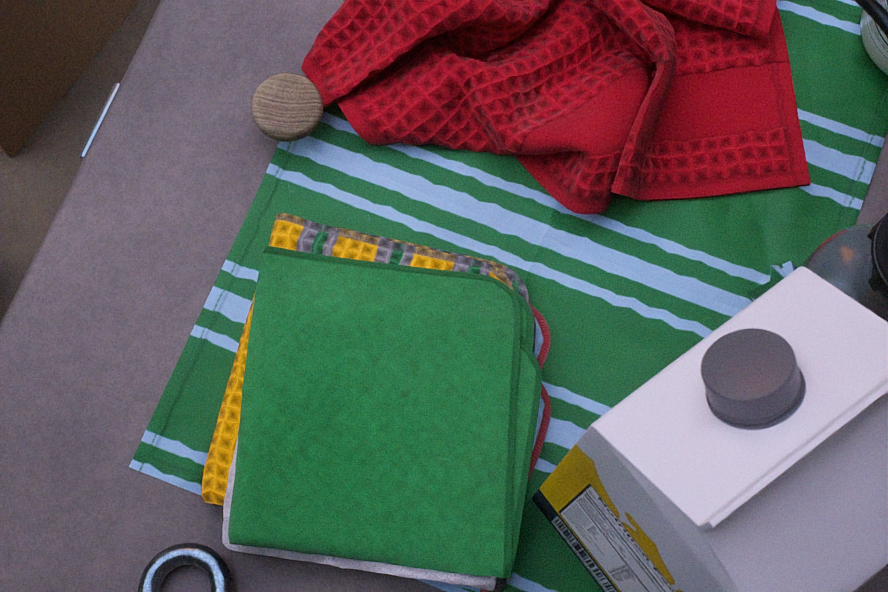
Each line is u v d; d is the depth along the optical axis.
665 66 0.656
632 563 0.530
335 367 0.637
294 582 0.640
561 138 0.663
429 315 0.646
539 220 0.688
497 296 0.659
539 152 0.673
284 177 0.691
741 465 0.410
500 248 0.683
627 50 0.708
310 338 0.640
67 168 1.252
